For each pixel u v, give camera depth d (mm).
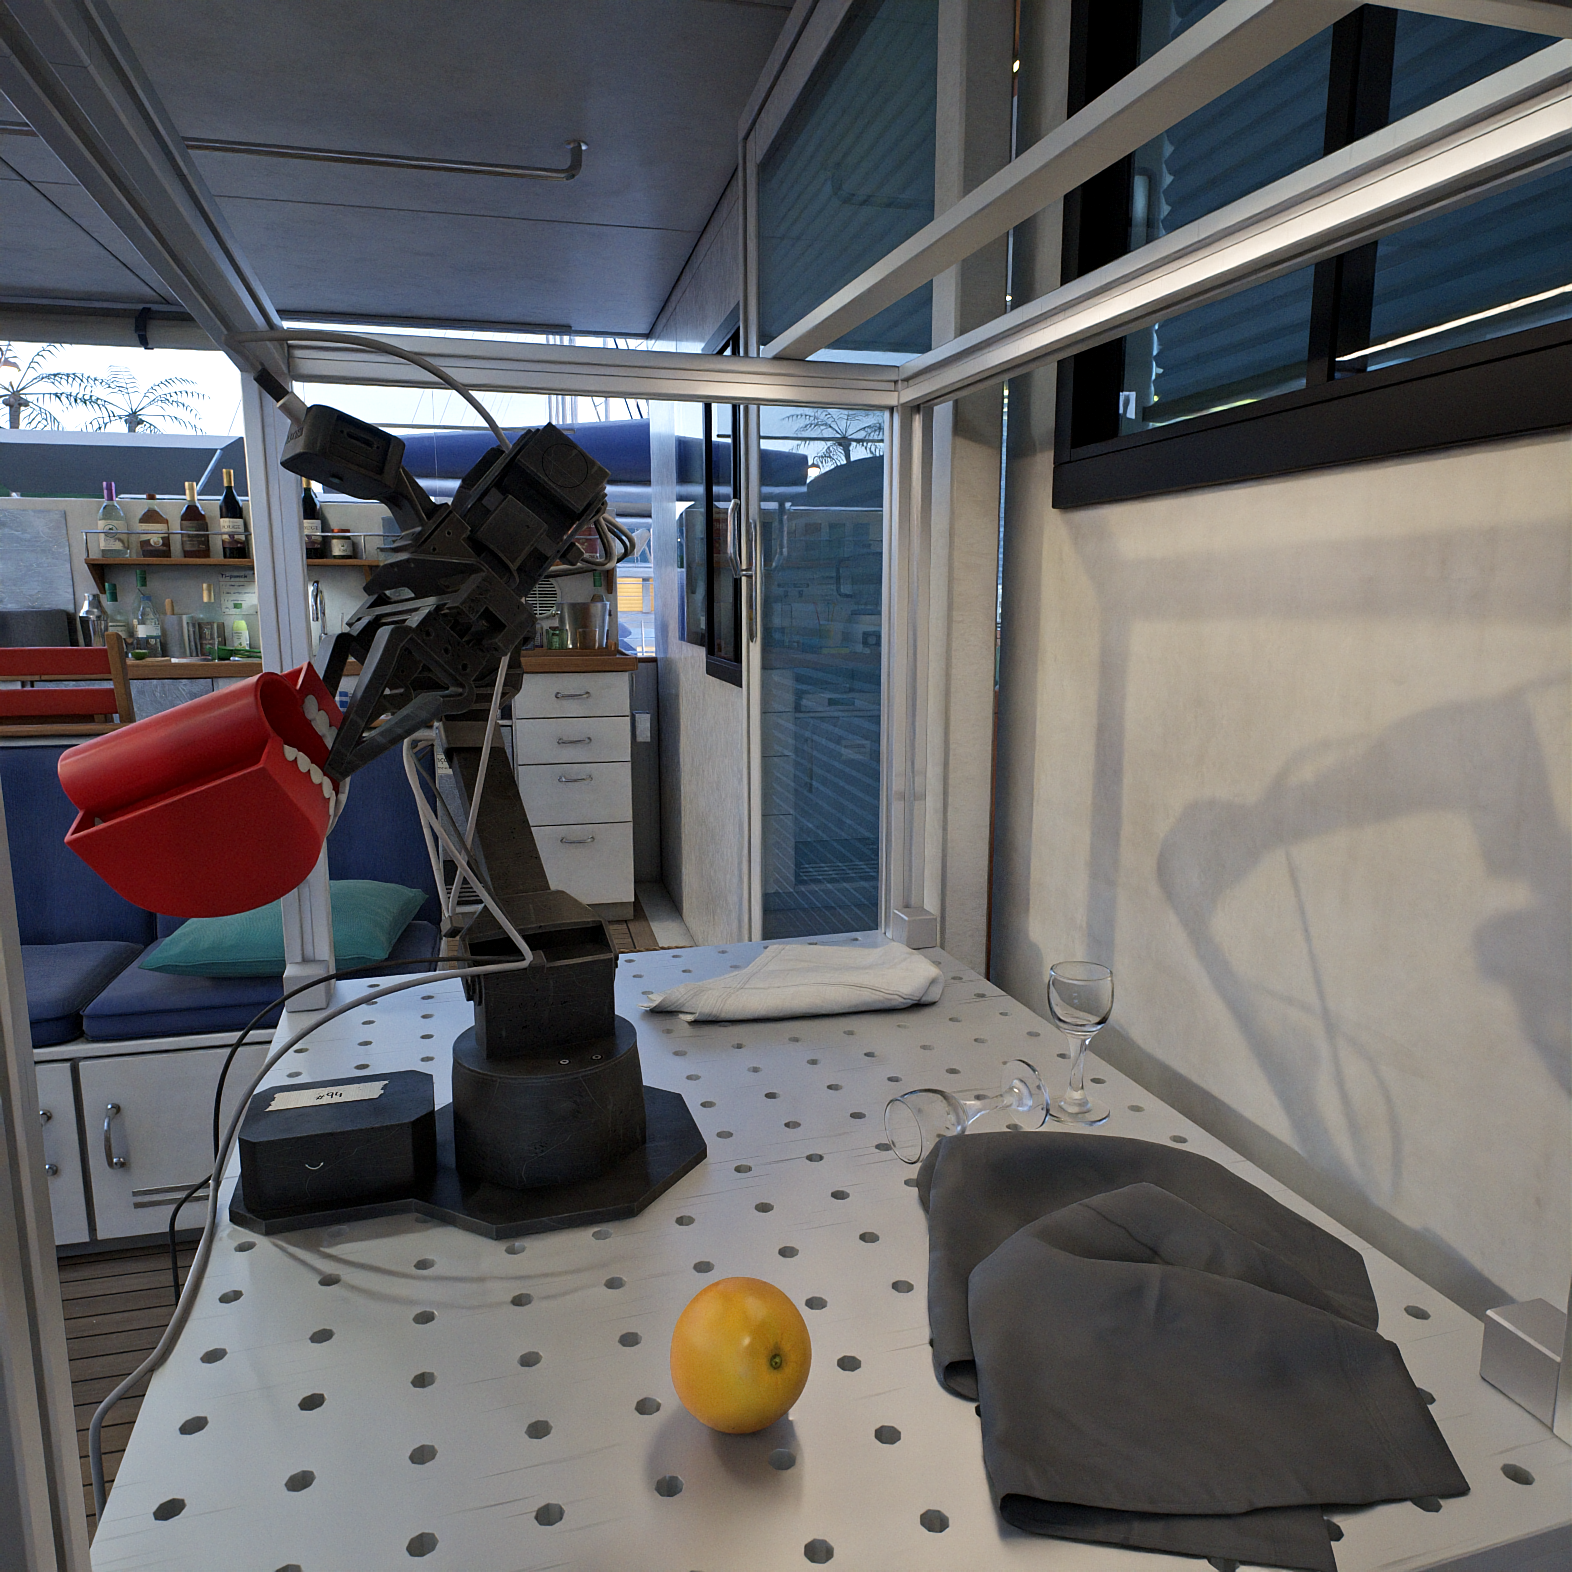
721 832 3163
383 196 2775
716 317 2925
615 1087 739
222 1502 482
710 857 3364
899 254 814
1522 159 512
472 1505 480
